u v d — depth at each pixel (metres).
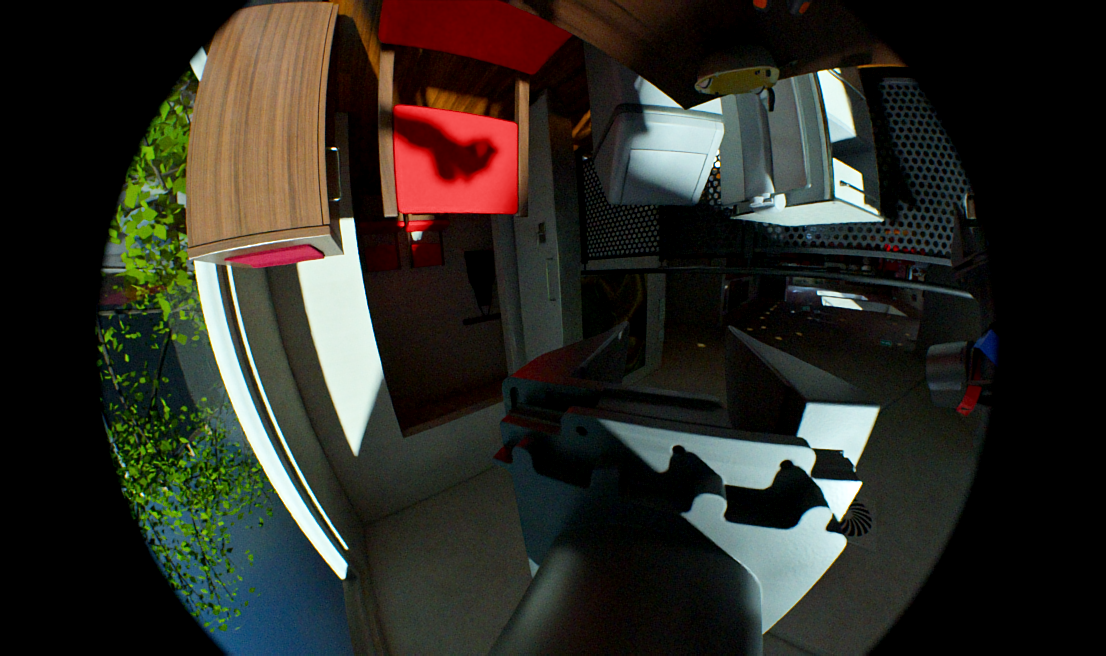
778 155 0.556
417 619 0.930
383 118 0.458
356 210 2.256
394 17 0.304
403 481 1.636
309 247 0.626
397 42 0.376
